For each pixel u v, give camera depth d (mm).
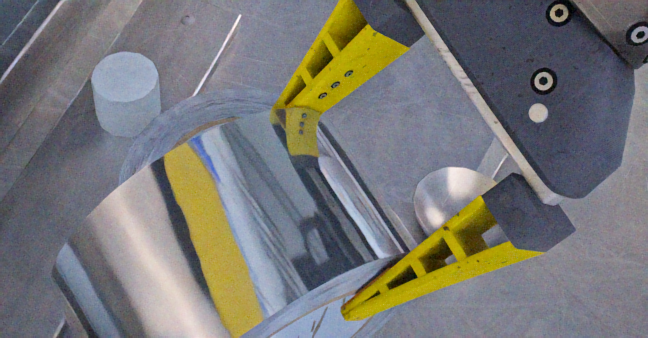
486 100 285
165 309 280
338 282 286
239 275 278
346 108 570
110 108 505
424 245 292
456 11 295
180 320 277
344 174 314
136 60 519
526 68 279
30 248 478
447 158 554
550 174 271
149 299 283
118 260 291
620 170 562
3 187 512
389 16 313
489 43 287
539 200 282
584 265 518
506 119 279
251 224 286
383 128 563
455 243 285
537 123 274
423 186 520
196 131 471
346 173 316
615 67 272
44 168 508
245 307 273
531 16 282
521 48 281
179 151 298
